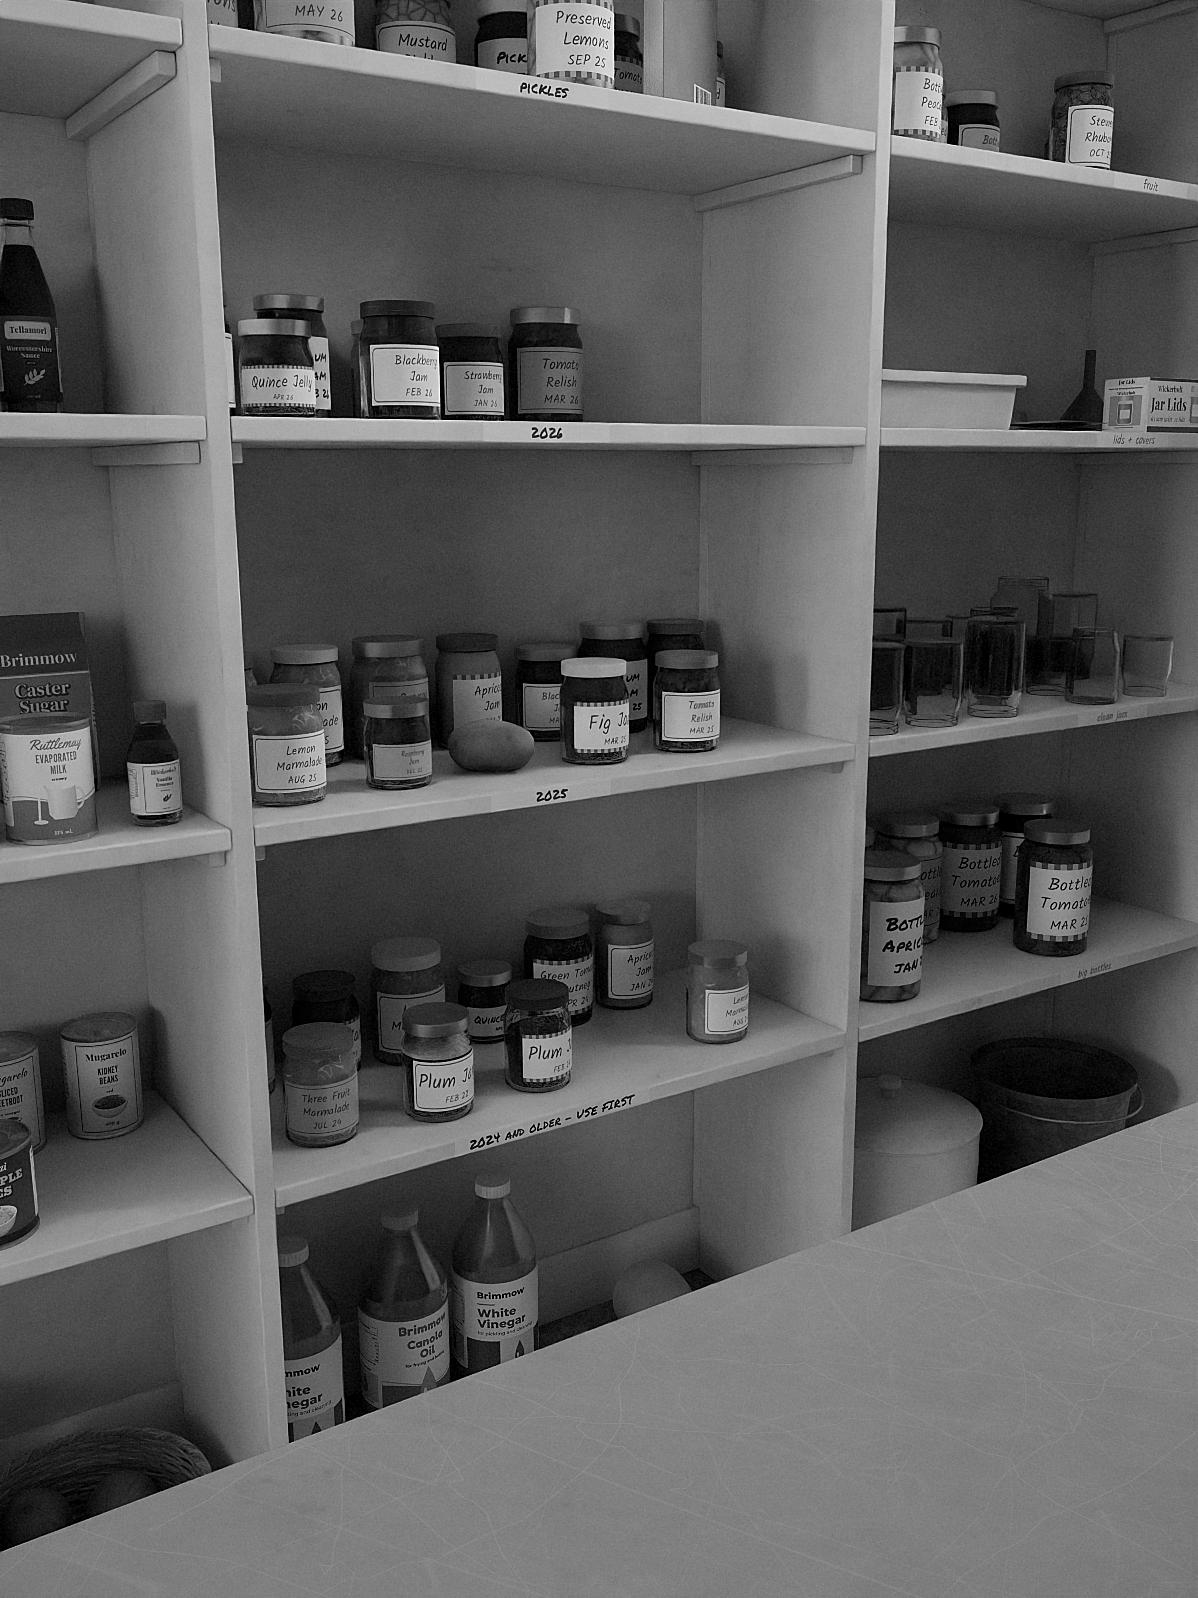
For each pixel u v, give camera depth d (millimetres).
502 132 1454
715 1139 2023
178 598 1339
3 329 1324
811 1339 350
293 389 1305
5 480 1421
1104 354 2197
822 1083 1818
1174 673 2165
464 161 1587
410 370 1357
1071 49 2091
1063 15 2071
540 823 1832
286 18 1243
